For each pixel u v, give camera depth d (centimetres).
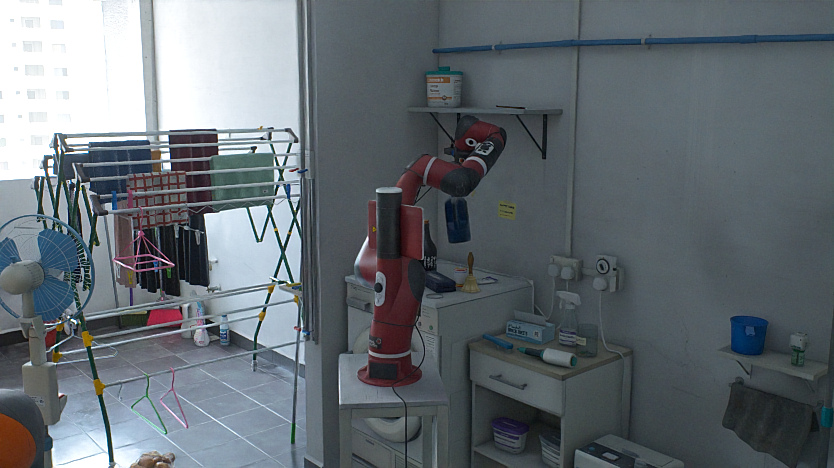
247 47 503.6
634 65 291.2
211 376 497.4
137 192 347.8
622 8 292.4
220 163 392.0
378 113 350.5
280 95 479.9
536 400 287.0
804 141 248.0
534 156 332.5
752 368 269.3
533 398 288.0
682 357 289.4
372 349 246.4
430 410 232.1
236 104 522.7
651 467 265.8
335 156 338.1
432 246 336.2
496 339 304.1
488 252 359.5
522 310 333.3
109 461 363.4
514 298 328.8
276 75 480.9
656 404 300.2
